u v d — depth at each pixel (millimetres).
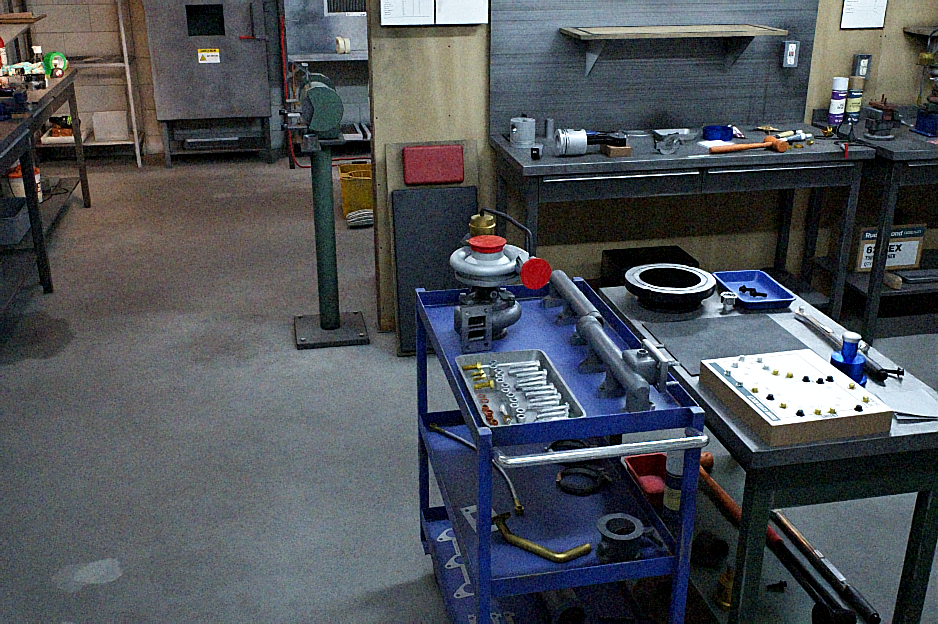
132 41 7577
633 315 2474
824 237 4839
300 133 4117
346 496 3247
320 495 3252
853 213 4159
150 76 7735
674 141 3948
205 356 4280
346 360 4245
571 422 1880
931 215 4921
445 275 4251
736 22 4321
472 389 2081
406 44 4083
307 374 4113
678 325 2403
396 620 2674
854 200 4137
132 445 3557
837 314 4329
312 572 2869
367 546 2989
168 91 7214
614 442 2770
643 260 4268
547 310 2504
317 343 4353
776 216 4741
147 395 3929
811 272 4810
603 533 2077
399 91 4148
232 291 5025
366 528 3077
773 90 4475
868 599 2761
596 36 3910
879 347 4387
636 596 2661
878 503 3215
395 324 4258
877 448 1901
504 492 2353
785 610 2259
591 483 2391
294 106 7321
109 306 4827
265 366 4186
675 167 3879
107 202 6588
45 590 2790
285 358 4262
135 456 3484
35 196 4808
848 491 1965
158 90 7197
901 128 4443
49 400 3887
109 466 3420
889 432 1913
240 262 5448
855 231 4533
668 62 4323
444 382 4046
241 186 6989
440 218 4214
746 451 1868
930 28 4457
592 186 3868
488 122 4277
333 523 3102
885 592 2790
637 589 2691
